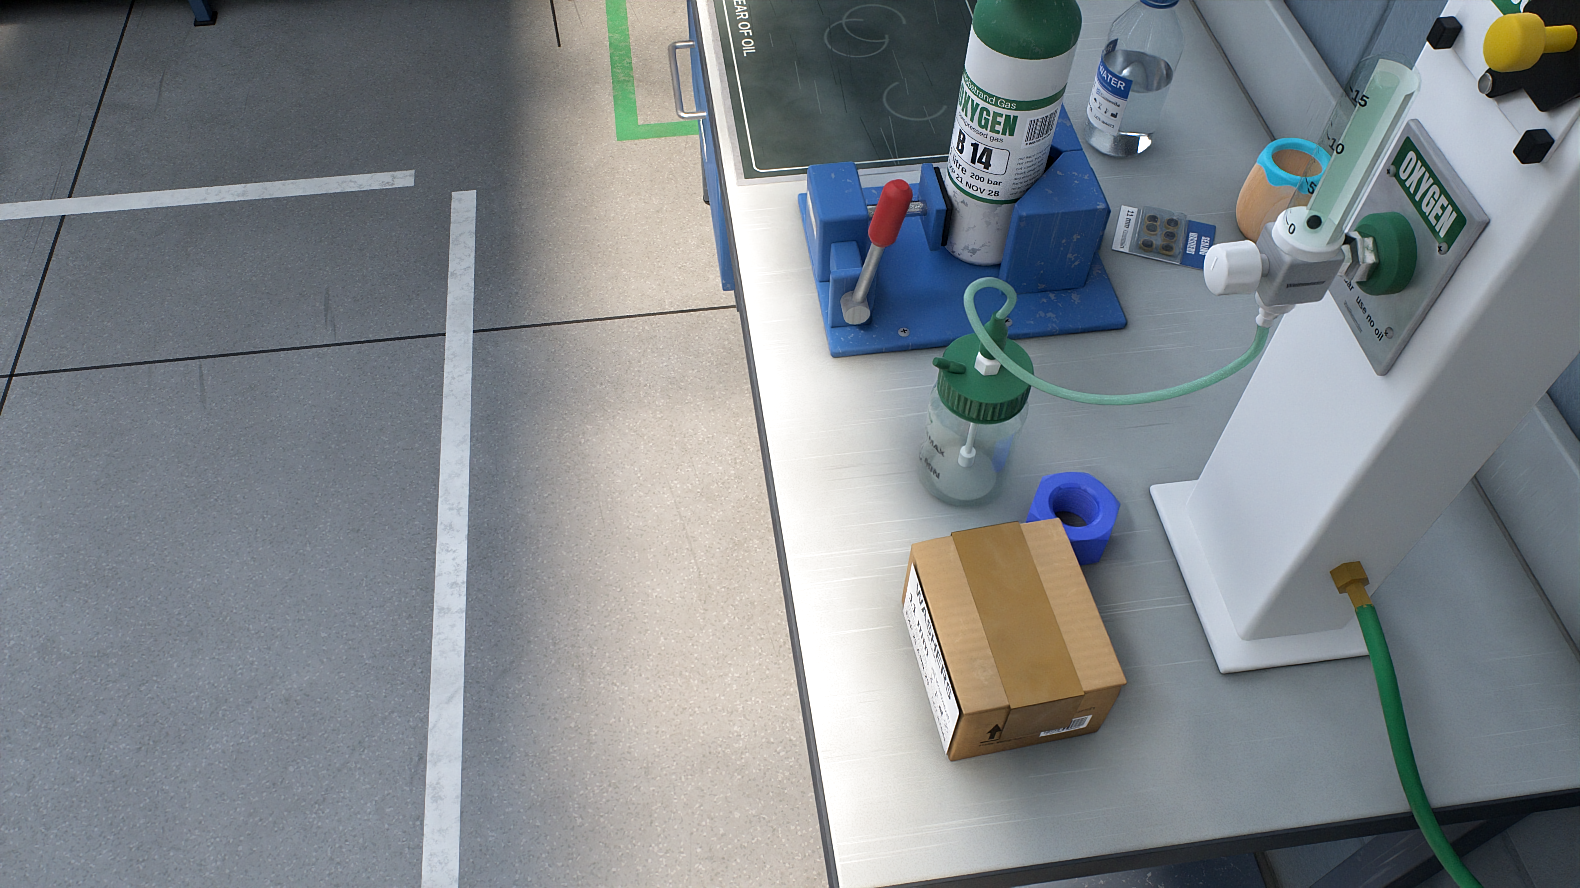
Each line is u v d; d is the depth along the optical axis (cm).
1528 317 55.5
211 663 179.0
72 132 252.1
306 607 184.9
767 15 127.2
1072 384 97.0
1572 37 46.1
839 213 96.5
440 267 229.4
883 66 122.1
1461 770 77.7
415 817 165.4
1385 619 84.3
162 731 172.5
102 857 161.7
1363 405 64.4
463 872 161.0
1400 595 85.5
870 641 82.8
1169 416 95.1
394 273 228.3
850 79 120.7
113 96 259.5
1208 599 84.2
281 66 266.5
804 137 115.2
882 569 86.3
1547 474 83.9
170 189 241.8
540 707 175.4
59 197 240.0
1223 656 81.5
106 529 193.0
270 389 210.9
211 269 228.4
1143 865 76.7
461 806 166.4
